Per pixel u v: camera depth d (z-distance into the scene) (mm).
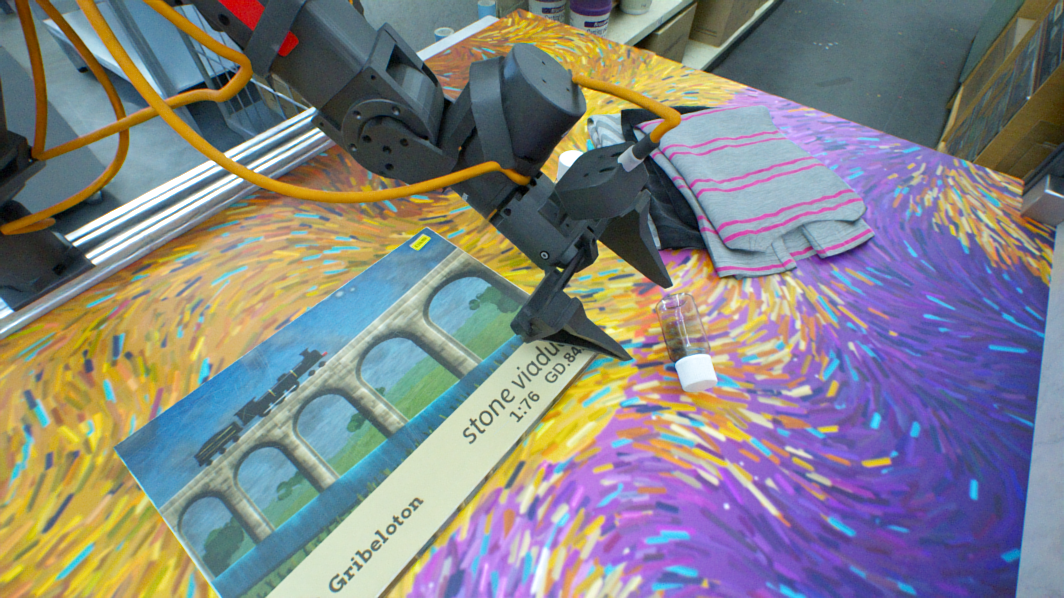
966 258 522
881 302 482
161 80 1703
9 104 1361
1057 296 478
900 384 427
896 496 368
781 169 559
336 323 433
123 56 228
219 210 539
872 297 486
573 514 355
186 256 501
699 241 511
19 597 317
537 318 335
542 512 356
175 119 241
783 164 565
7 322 435
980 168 619
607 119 630
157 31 2058
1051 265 518
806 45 2604
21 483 361
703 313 470
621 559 338
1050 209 546
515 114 303
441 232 530
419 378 401
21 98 1377
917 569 338
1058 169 550
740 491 368
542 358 415
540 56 319
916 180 602
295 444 365
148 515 349
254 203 552
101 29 223
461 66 751
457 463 359
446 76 732
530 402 390
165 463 354
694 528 351
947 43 2652
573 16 1386
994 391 424
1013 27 1879
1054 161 553
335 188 571
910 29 2750
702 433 395
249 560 317
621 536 347
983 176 609
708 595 326
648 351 442
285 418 377
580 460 380
